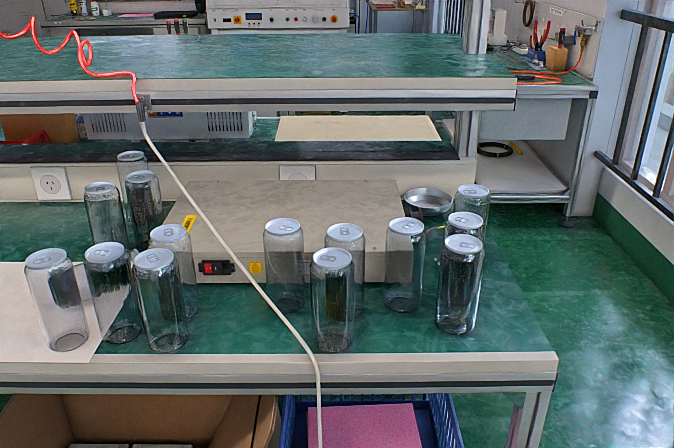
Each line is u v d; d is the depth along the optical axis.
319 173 1.320
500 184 2.970
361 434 1.233
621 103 2.781
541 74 2.847
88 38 1.472
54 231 1.210
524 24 3.547
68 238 1.181
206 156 1.333
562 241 2.813
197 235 1.038
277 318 0.928
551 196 2.885
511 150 3.393
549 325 2.193
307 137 1.788
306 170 1.310
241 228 1.063
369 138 1.777
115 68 1.101
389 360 0.833
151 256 0.813
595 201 3.023
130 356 0.841
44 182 1.319
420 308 0.952
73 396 1.540
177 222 1.087
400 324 0.912
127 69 1.090
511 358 0.835
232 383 0.845
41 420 1.427
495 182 2.995
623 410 1.785
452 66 1.101
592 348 2.065
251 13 4.458
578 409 1.792
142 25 4.712
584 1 2.804
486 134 2.782
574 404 1.812
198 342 0.871
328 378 0.842
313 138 1.778
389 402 1.381
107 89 1.023
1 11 7.512
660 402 1.814
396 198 1.185
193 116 1.651
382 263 0.995
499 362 0.833
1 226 1.232
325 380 0.844
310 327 0.906
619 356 2.023
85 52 1.275
